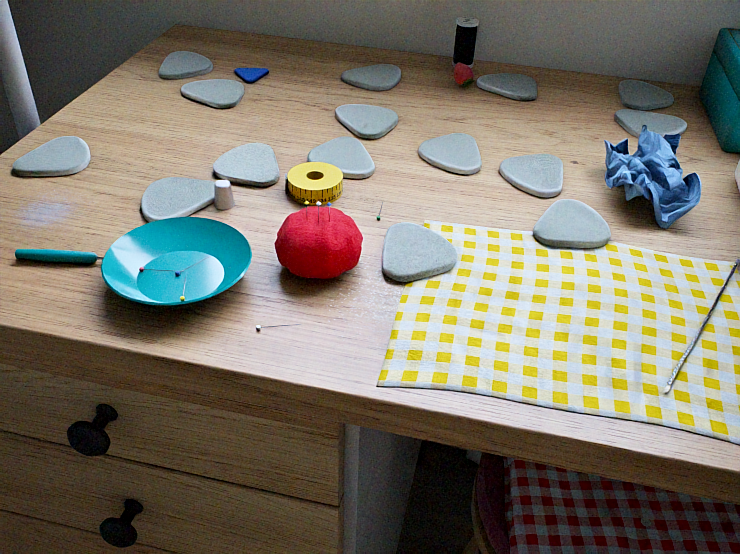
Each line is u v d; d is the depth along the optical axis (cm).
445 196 66.7
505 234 62.0
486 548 77.7
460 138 74.3
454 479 133.7
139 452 59.6
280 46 94.4
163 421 56.2
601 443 44.7
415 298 54.9
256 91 83.3
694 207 66.5
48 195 64.7
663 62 88.9
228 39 95.8
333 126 77.0
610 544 70.5
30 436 62.1
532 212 65.0
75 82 110.6
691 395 47.9
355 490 59.0
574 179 69.8
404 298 54.9
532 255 59.7
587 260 59.4
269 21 97.6
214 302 54.0
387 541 97.4
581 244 60.4
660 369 49.8
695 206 66.7
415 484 132.7
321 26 96.3
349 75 86.1
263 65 89.3
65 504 67.7
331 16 95.2
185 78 85.5
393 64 90.8
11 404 59.8
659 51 88.3
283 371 48.6
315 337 51.3
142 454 59.7
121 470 61.9
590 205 66.2
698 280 57.8
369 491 67.2
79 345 50.6
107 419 56.3
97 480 63.8
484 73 89.5
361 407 47.6
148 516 65.5
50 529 71.4
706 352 51.3
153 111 78.5
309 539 61.5
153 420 56.5
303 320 52.7
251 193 66.0
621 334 52.5
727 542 71.3
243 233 61.0
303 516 59.6
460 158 71.0
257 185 66.7
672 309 54.9
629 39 88.2
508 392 47.6
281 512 60.0
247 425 54.1
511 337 51.9
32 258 56.6
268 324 52.2
